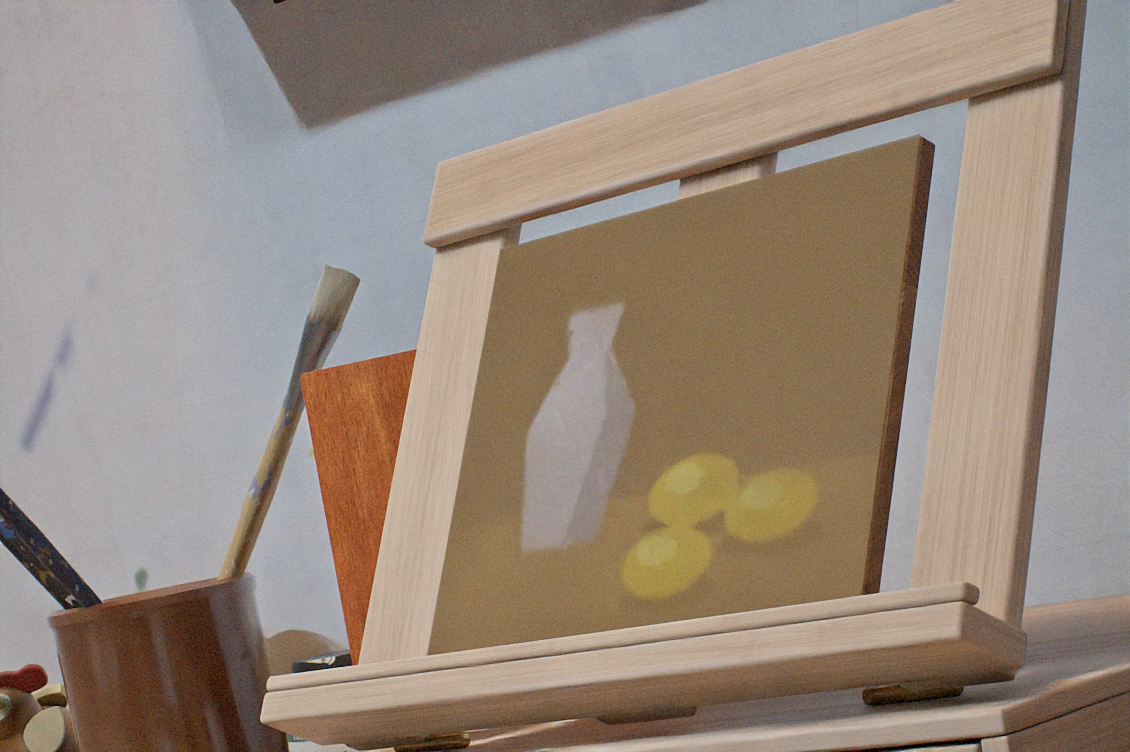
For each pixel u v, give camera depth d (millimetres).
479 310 1114
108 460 1583
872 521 917
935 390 928
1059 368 1185
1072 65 940
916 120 1216
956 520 902
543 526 1029
